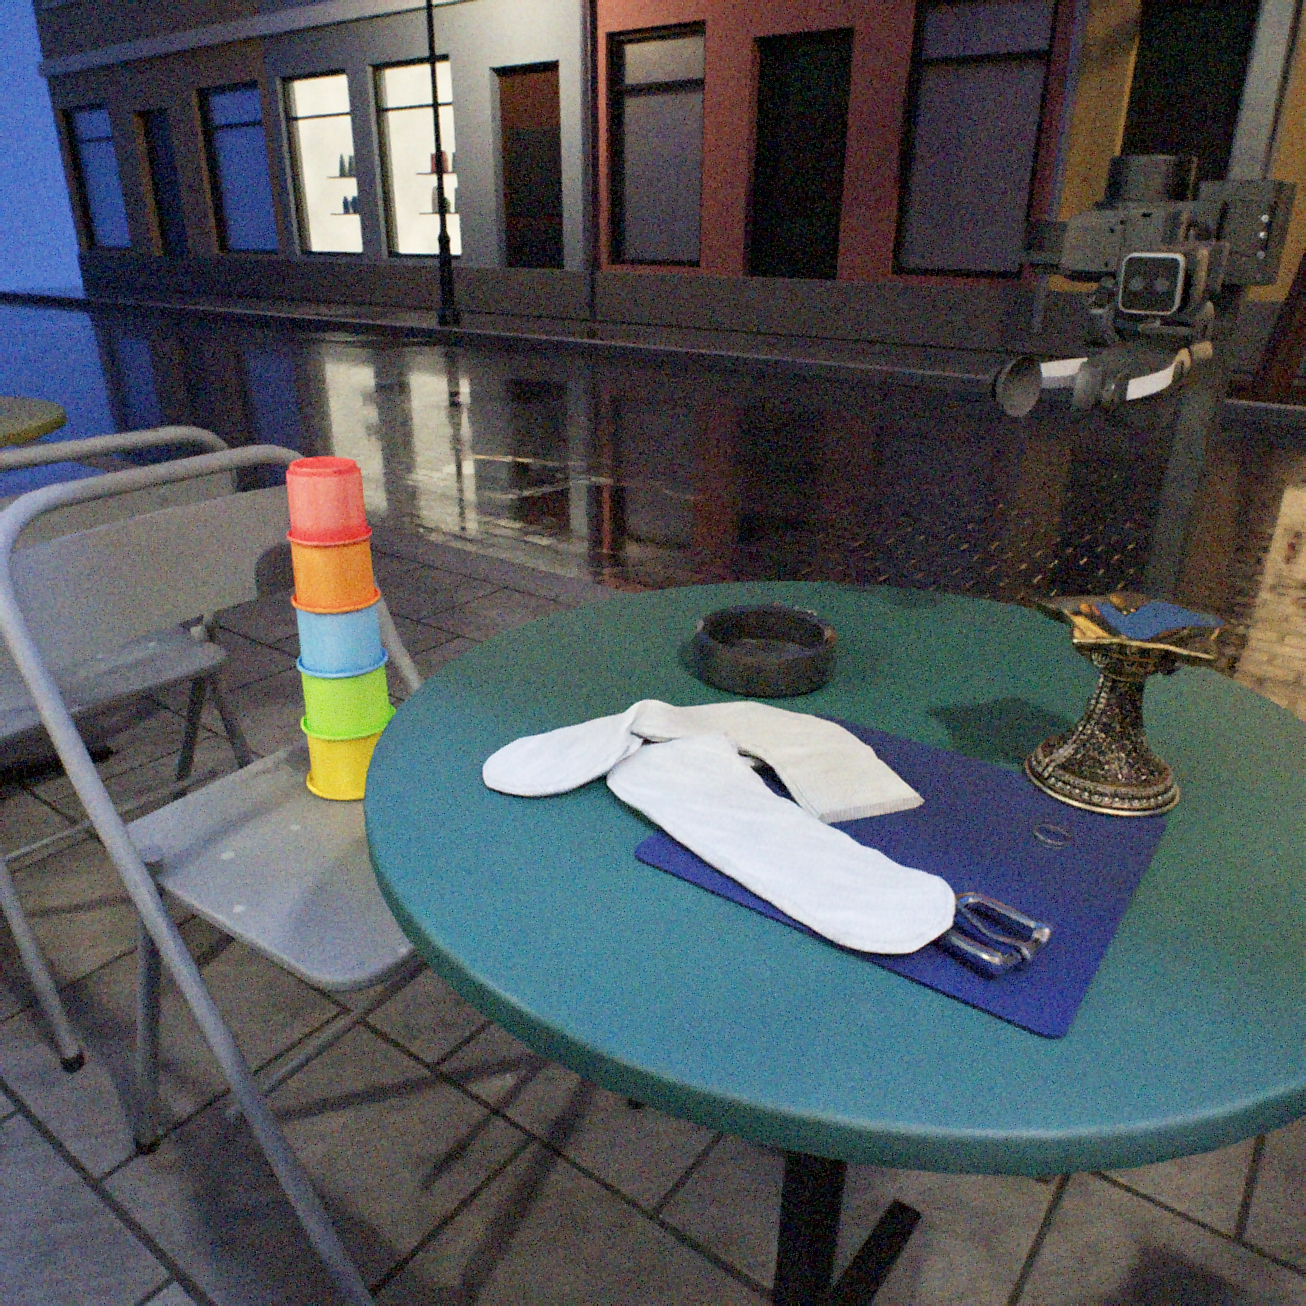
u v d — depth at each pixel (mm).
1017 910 441
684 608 827
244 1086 906
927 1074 372
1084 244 830
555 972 422
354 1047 1334
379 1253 1063
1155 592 1147
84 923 1562
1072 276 858
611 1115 1235
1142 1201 1126
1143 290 743
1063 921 452
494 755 579
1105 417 790
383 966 814
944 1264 1056
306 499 940
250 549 1108
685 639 765
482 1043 1343
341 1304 1011
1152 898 472
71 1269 1039
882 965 425
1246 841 516
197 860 945
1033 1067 375
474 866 492
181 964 899
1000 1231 1092
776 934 446
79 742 892
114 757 2052
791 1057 380
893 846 507
